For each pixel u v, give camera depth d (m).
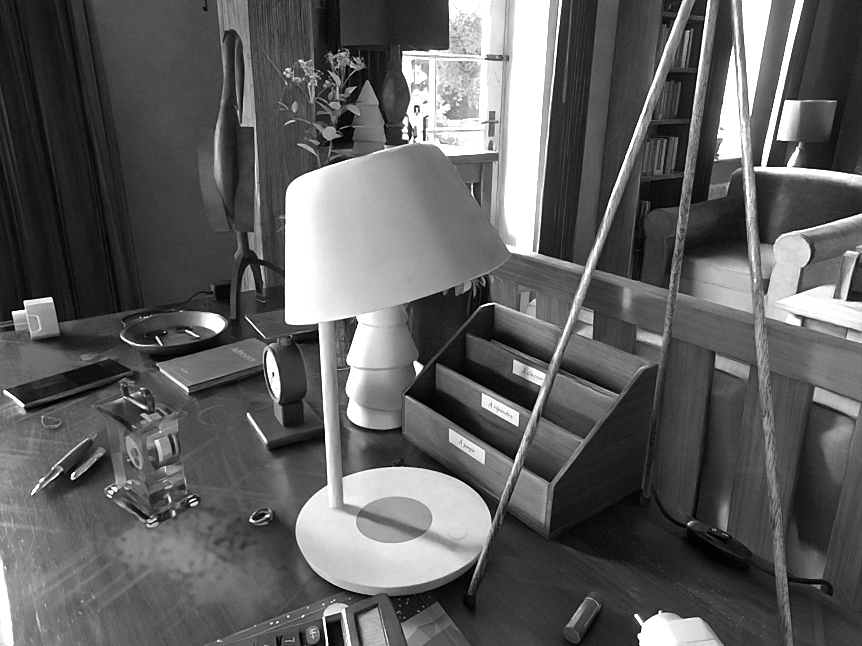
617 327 1.070
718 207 3.447
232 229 2.391
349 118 2.344
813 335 0.816
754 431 0.919
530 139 3.230
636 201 3.362
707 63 0.444
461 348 0.832
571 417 0.708
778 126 4.180
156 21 2.060
